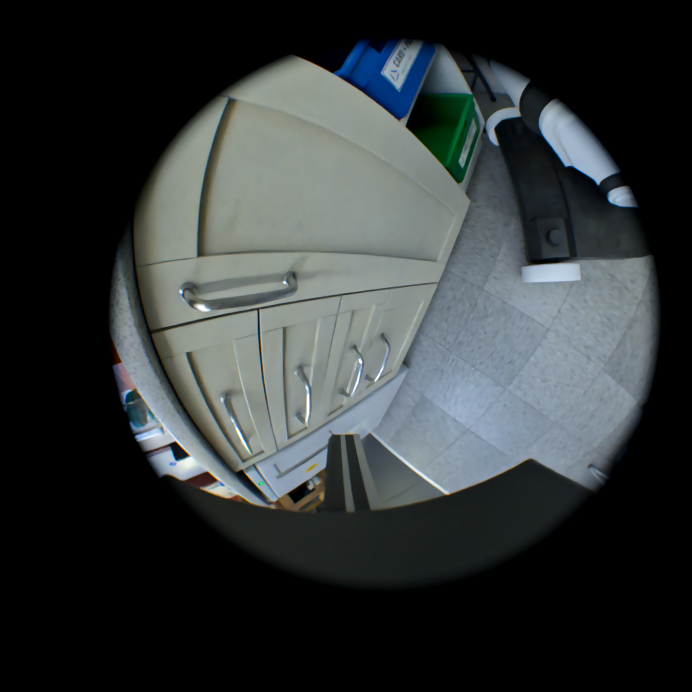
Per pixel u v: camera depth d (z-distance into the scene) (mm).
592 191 269
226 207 133
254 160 127
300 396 392
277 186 162
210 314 165
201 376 185
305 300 275
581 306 472
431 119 472
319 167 183
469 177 616
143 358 91
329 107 132
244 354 226
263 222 174
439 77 251
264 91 78
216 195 119
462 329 786
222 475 238
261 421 313
